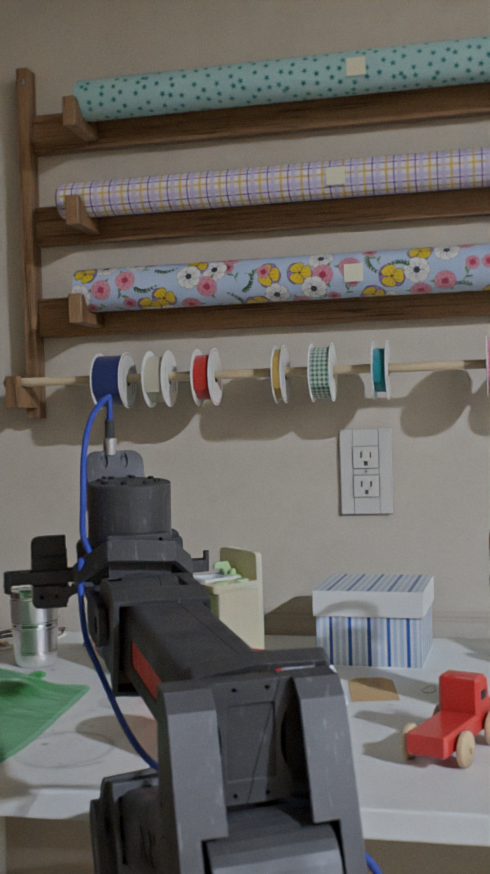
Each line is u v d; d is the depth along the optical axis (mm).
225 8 1406
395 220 1345
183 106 1346
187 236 1416
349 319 1359
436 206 1330
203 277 1328
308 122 1365
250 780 474
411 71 1268
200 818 440
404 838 765
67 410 1472
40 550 851
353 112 1351
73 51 1457
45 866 1497
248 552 1287
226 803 471
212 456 1425
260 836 451
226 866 438
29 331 1449
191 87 1328
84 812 821
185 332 1430
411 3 1350
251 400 1411
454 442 1351
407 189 1287
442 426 1354
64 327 1449
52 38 1463
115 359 1352
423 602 1180
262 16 1395
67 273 1467
